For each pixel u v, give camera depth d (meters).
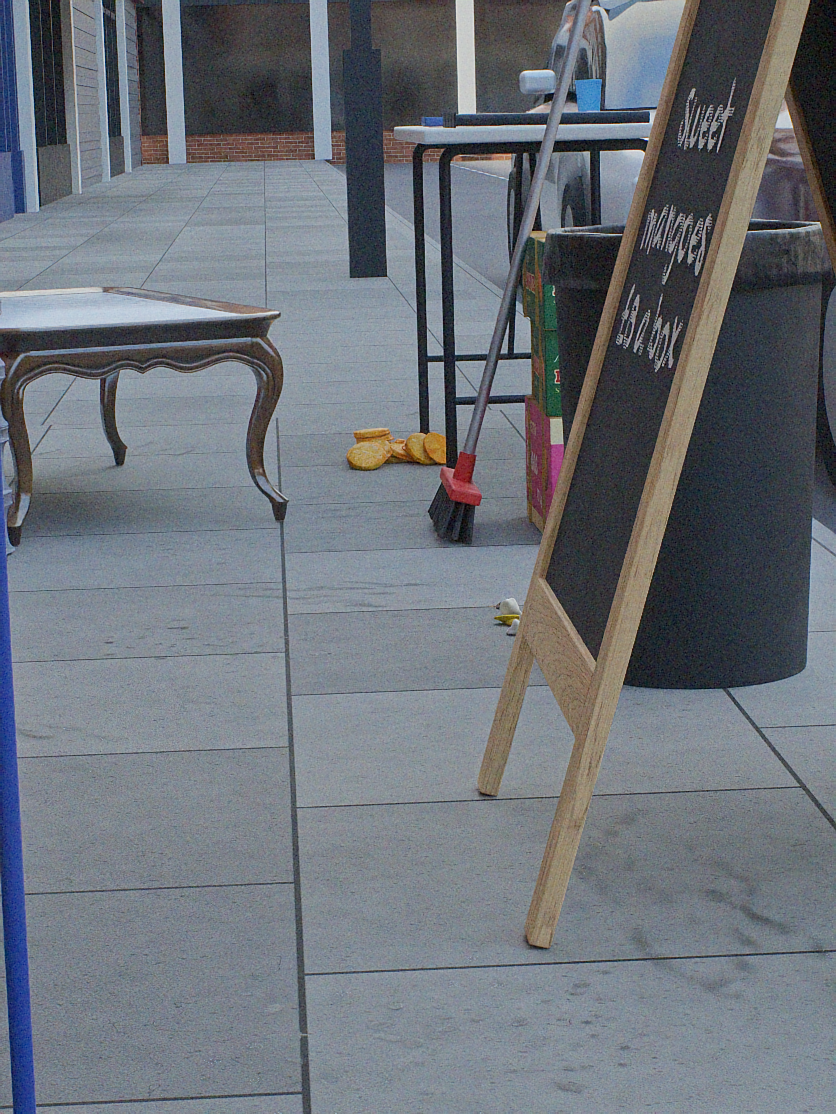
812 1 2.725
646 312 2.761
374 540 4.931
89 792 3.139
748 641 3.600
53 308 5.532
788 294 3.535
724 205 2.425
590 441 2.939
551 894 2.496
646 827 2.921
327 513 5.281
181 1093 2.163
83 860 2.851
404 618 4.164
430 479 5.729
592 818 2.963
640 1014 2.320
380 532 5.024
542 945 2.503
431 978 2.432
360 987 2.412
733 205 2.397
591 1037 2.266
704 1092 2.134
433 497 5.460
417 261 6.326
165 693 3.668
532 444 5.039
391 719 3.473
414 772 3.191
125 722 3.498
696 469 3.538
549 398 4.757
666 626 3.590
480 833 2.914
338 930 2.582
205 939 2.565
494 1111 2.105
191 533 5.074
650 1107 2.105
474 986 2.406
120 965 2.494
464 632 4.039
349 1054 2.241
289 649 3.946
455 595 4.349
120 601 4.378
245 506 5.406
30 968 2.492
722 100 2.626
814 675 3.670
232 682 3.727
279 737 3.390
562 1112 2.099
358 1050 2.250
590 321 3.565
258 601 4.344
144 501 5.515
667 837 2.878
